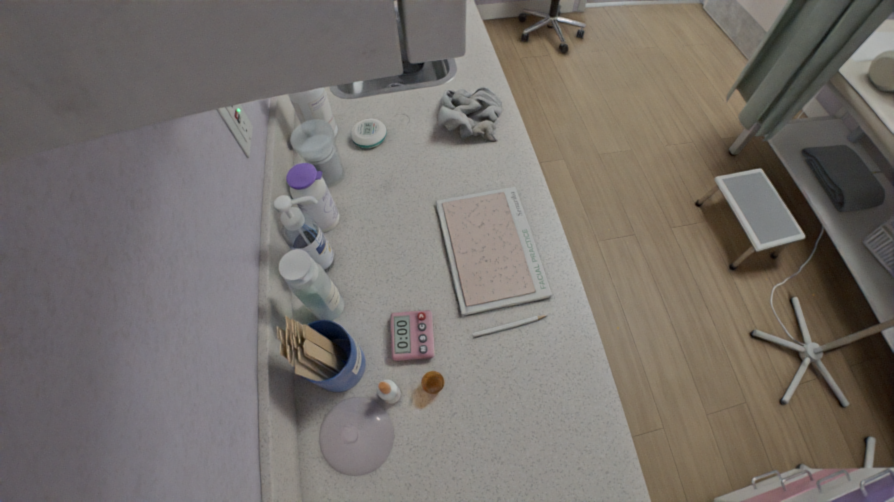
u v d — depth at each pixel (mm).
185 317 381
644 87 2154
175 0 86
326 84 119
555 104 2088
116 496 243
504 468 550
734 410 1368
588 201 1803
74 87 98
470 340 638
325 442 569
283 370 575
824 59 1178
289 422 554
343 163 807
